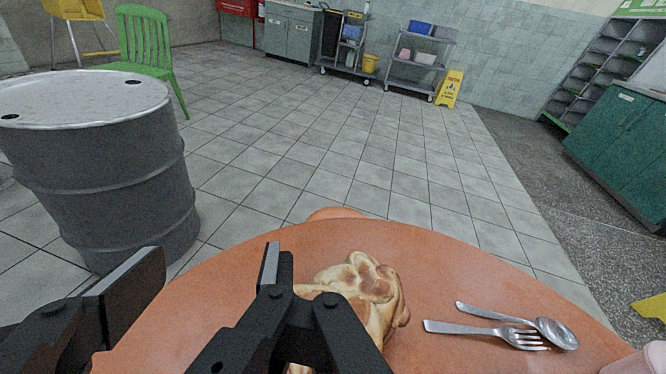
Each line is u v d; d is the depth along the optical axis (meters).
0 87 0.722
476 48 3.728
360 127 2.630
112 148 0.704
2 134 0.605
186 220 1.092
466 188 2.014
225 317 0.318
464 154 2.529
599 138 2.583
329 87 3.578
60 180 0.692
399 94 3.906
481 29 3.589
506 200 1.972
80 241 0.861
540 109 3.911
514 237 1.630
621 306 1.327
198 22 4.203
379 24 3.929
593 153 2.597
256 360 0.056
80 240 0.857
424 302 0.381
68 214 0.774
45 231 1.119
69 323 0.067
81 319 0.074
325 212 0.911
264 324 0.069
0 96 0.697
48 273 0.982
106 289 0.083
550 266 1.475
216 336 0.059
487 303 0.398
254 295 0.346
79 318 0.073
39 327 0.066
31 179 0.696
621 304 1.338
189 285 0.342
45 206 0.779
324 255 0.418
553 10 3.264
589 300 1.323
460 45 3.766
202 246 1.192
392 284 0.317
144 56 3.291
